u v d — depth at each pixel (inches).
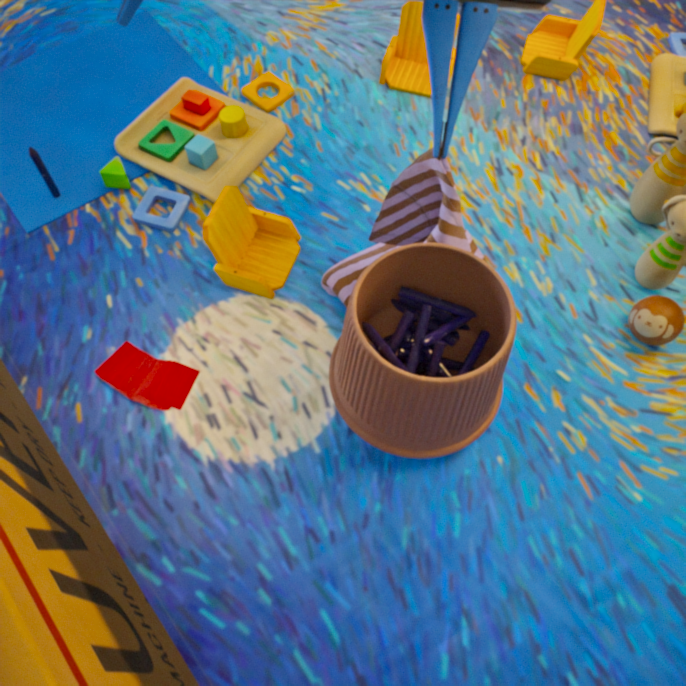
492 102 38.80
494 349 27.39
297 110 38.37
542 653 24.75
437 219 29.50
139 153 35.97
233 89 39.18
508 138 37.41
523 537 26.79
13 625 18.68
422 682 24.26
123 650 27.25
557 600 25.65
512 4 22.69
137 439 28.68
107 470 28.01
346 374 26.11
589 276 32.93
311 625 25.16
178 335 31.17
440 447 27.12
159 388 29.58
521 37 41.60
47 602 22.18
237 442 28.65
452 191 25.36
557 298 32.30
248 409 29.39
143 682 26.93
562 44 40.86
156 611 25.36
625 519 27.16
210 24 42.01
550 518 27.16
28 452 35.38
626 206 35.10
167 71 39.72
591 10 38.69
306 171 36.13
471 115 38.27
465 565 26.25
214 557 26.34
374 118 38.10
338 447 28.57
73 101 38.45
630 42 41.44
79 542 32.66
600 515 27.24
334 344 30.99
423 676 24.35
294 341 31.06
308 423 29.09
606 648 24.84
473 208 34.96
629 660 24.65
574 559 26.39
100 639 25.25
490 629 25.13
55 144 36.81
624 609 25.51
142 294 32.25
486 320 27.42
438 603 25.57
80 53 40.44
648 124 37.71
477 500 27.50
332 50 40.90
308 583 25.89
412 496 27.56
